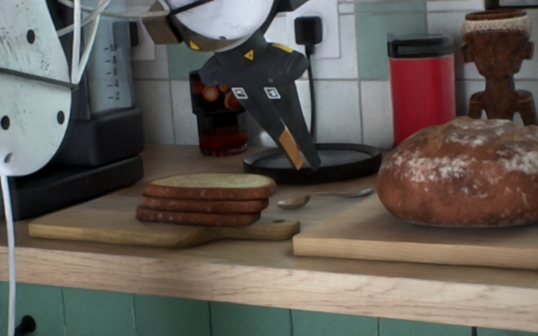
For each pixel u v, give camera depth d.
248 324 1.448
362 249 1.374
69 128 1.785
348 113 2.011
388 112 1.978
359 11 1.972
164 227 1.511
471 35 1.700
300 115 1.575
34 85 1.013
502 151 1.354
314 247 1.399
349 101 2.006
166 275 1.441
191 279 1.425
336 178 1.773
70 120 1.786
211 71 1.552
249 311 1.445
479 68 1.714
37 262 1.528
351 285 1.329
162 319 1.505
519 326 1.248
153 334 1.515
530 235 1.343
